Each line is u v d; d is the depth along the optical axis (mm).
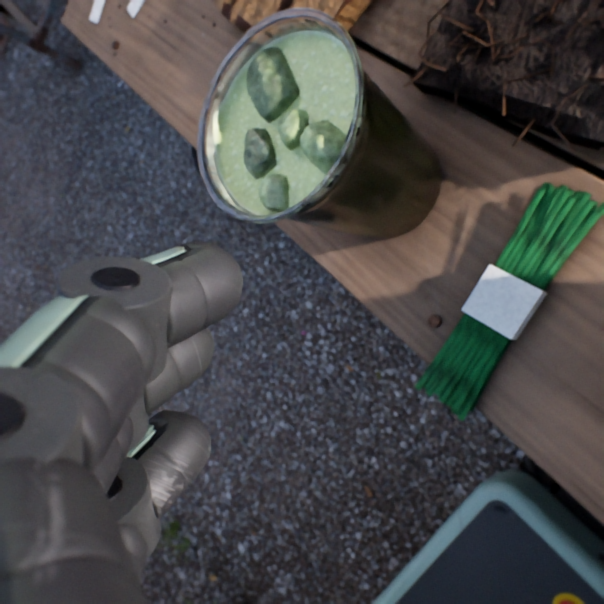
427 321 321
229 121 274
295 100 248
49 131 2337
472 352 295
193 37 476
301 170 243
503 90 286
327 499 1337
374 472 1269
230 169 270
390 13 357
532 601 811
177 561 1640
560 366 277
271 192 245
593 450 265
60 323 59
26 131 2458
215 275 80
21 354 54
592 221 266
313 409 1384
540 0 278
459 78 302
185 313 75
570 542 794
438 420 1186
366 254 351
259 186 249
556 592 794
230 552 1517
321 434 1367
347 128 228
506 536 838
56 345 55
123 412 59
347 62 232
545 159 290
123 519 85
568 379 274
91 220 2091
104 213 2043
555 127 272
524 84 280
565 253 273
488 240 304
